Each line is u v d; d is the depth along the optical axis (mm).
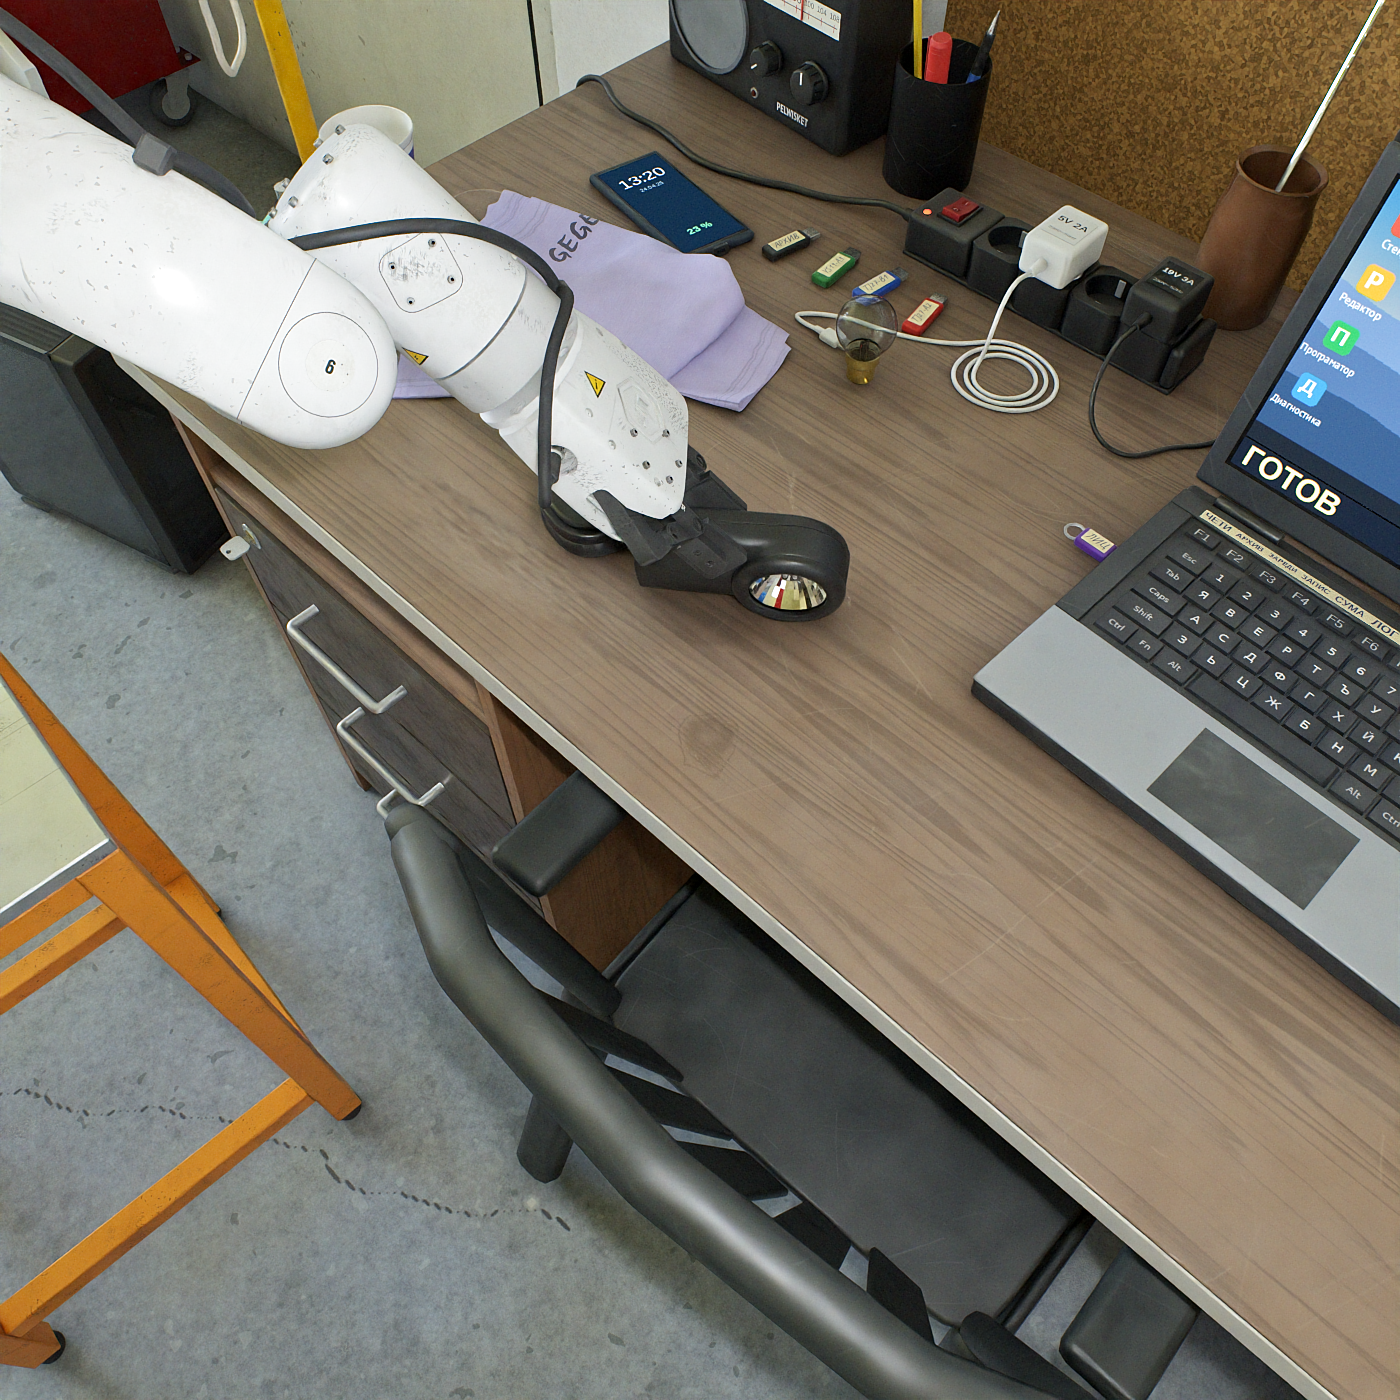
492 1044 547
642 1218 1251
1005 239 941
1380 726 685
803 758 700
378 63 1952
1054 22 1070
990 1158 875
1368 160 952
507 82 1736
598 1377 1166
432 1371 1169
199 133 2441
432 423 863
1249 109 995
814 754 702
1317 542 751
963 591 771
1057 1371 565
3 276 431
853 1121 891
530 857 758
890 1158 876
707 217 987
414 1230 1245
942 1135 885
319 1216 1252
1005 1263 834
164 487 1661
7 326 1435
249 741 1591
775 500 817
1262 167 865
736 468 835
